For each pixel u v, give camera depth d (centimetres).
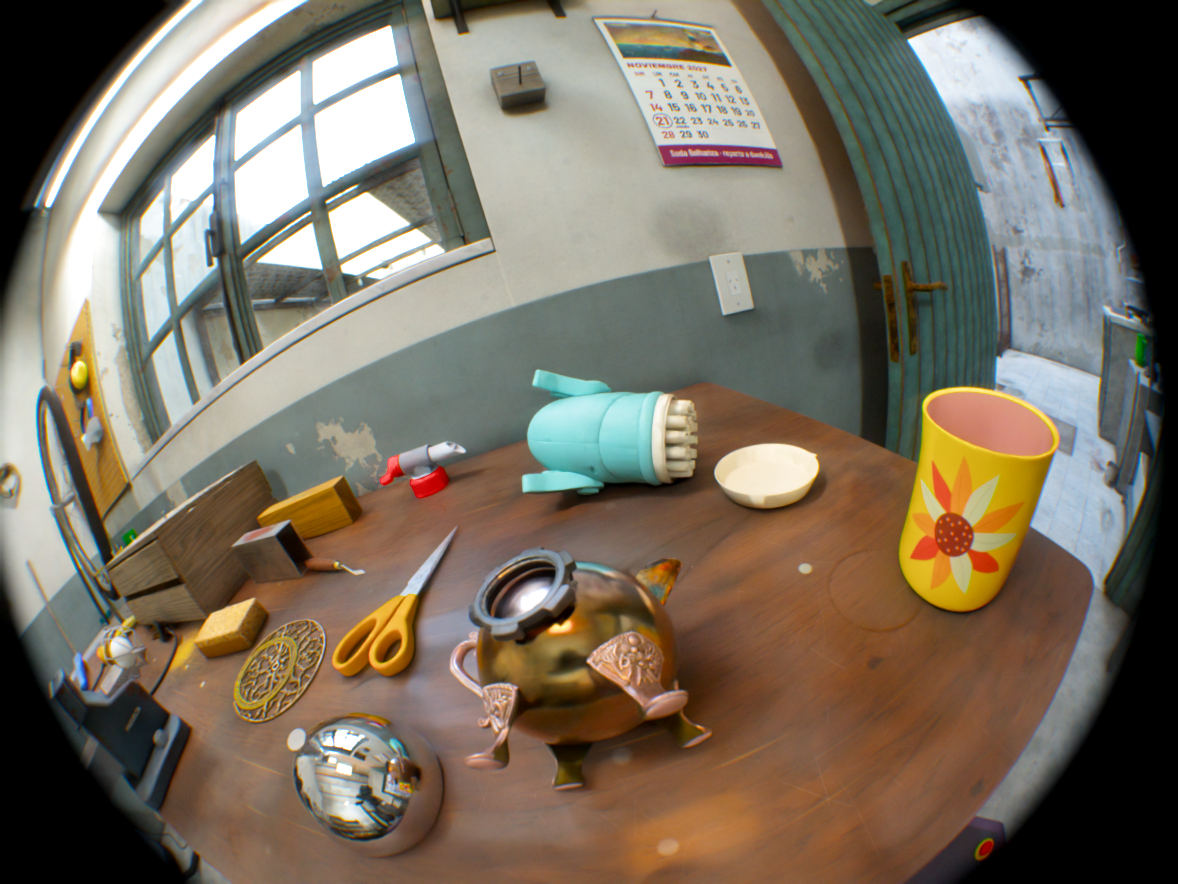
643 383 59.4
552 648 9.7
